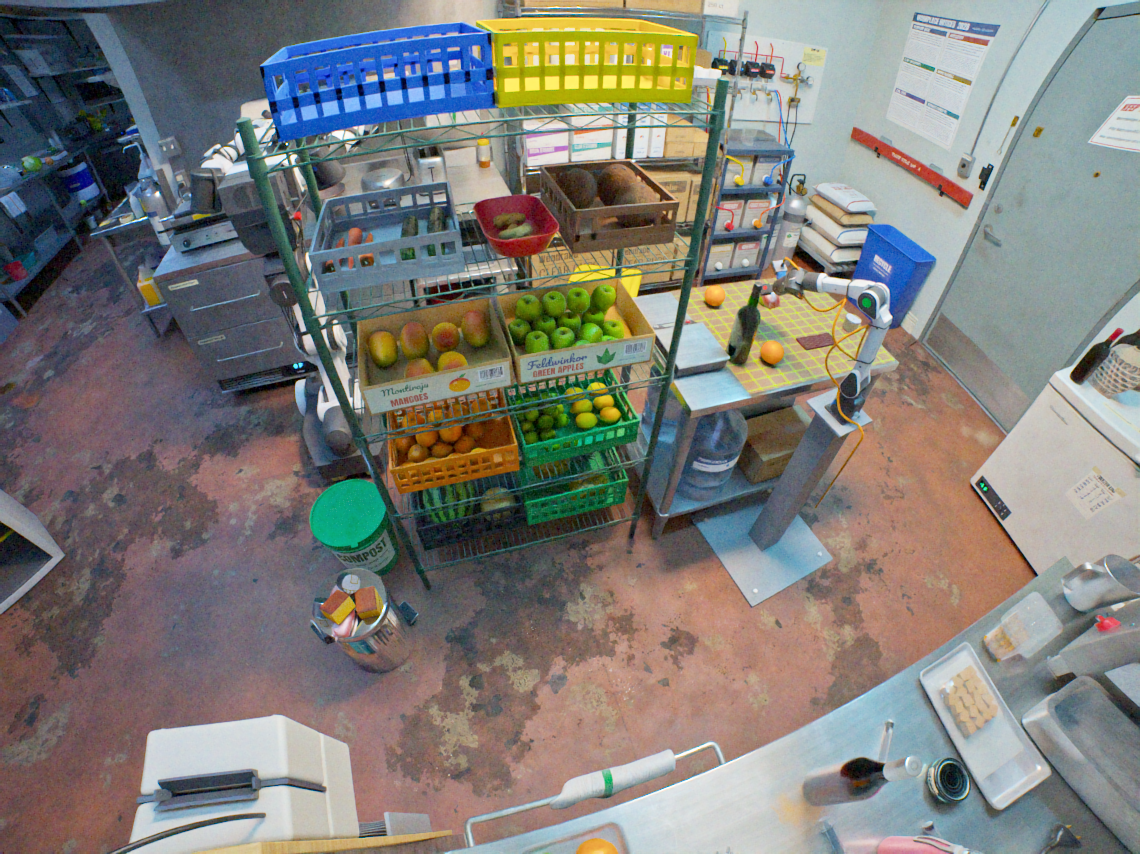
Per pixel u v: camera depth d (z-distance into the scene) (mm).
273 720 436
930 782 711
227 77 2004
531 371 1355
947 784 694
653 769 804
